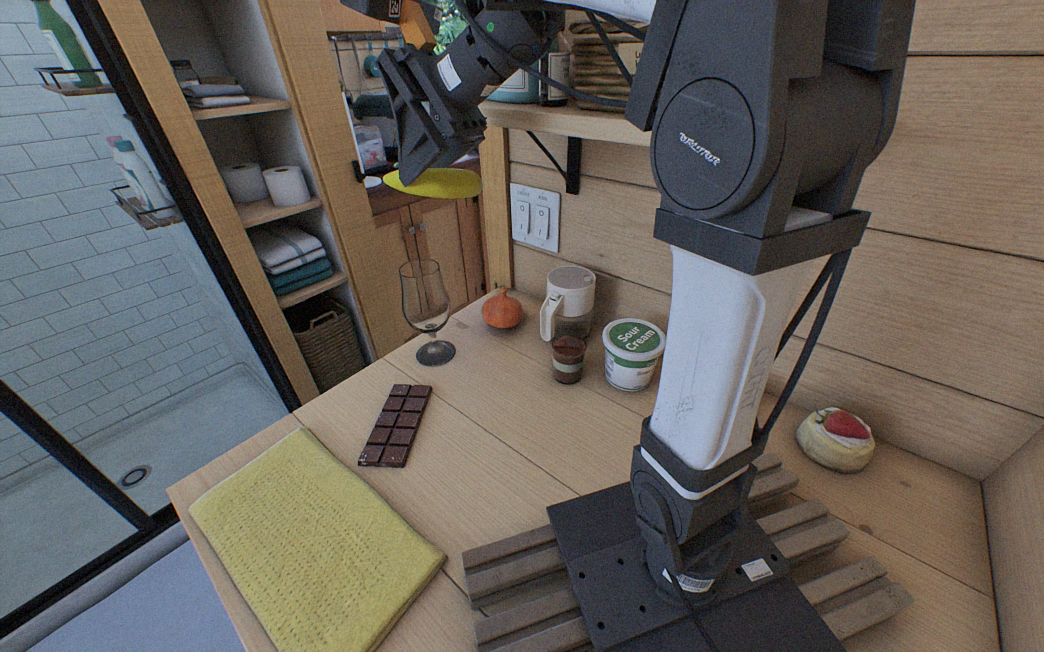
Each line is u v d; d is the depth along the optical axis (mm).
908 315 465
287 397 1484
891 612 359
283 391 1463
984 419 464
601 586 359
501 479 510
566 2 270
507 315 730
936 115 380
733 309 206
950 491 483
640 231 635
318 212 1391
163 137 951
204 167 1012
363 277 1469
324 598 397
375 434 562
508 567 388
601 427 575
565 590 371
